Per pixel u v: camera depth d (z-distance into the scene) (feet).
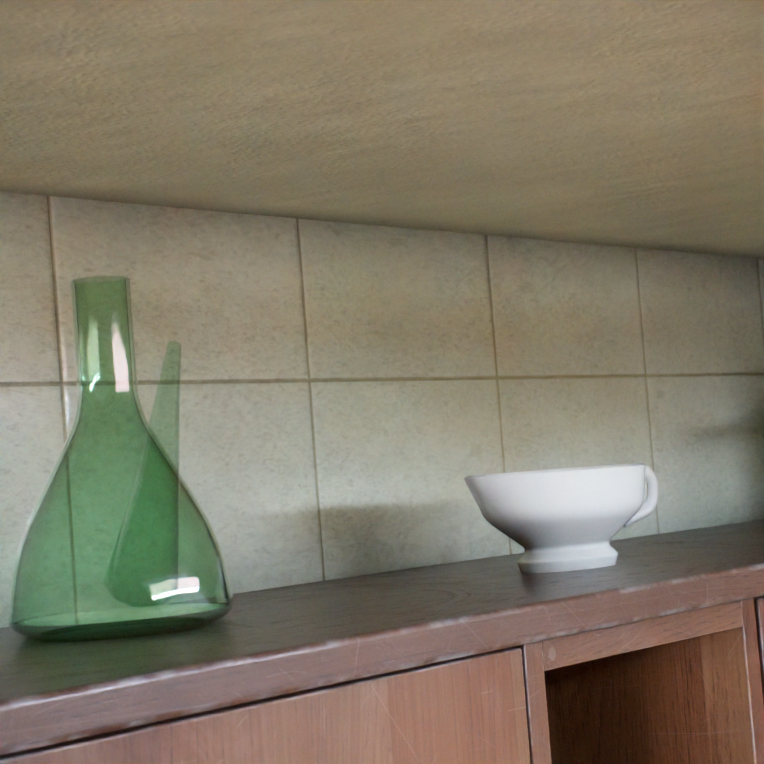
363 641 3.062
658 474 6.014
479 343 5.316
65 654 3.110
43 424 4.045
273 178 4.091
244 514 4.506
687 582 3.880
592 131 3.802
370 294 4.952
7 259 4.008
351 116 3.448
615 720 4.304
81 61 2.861
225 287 4.522
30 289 4.050
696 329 6.283
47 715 2.539
